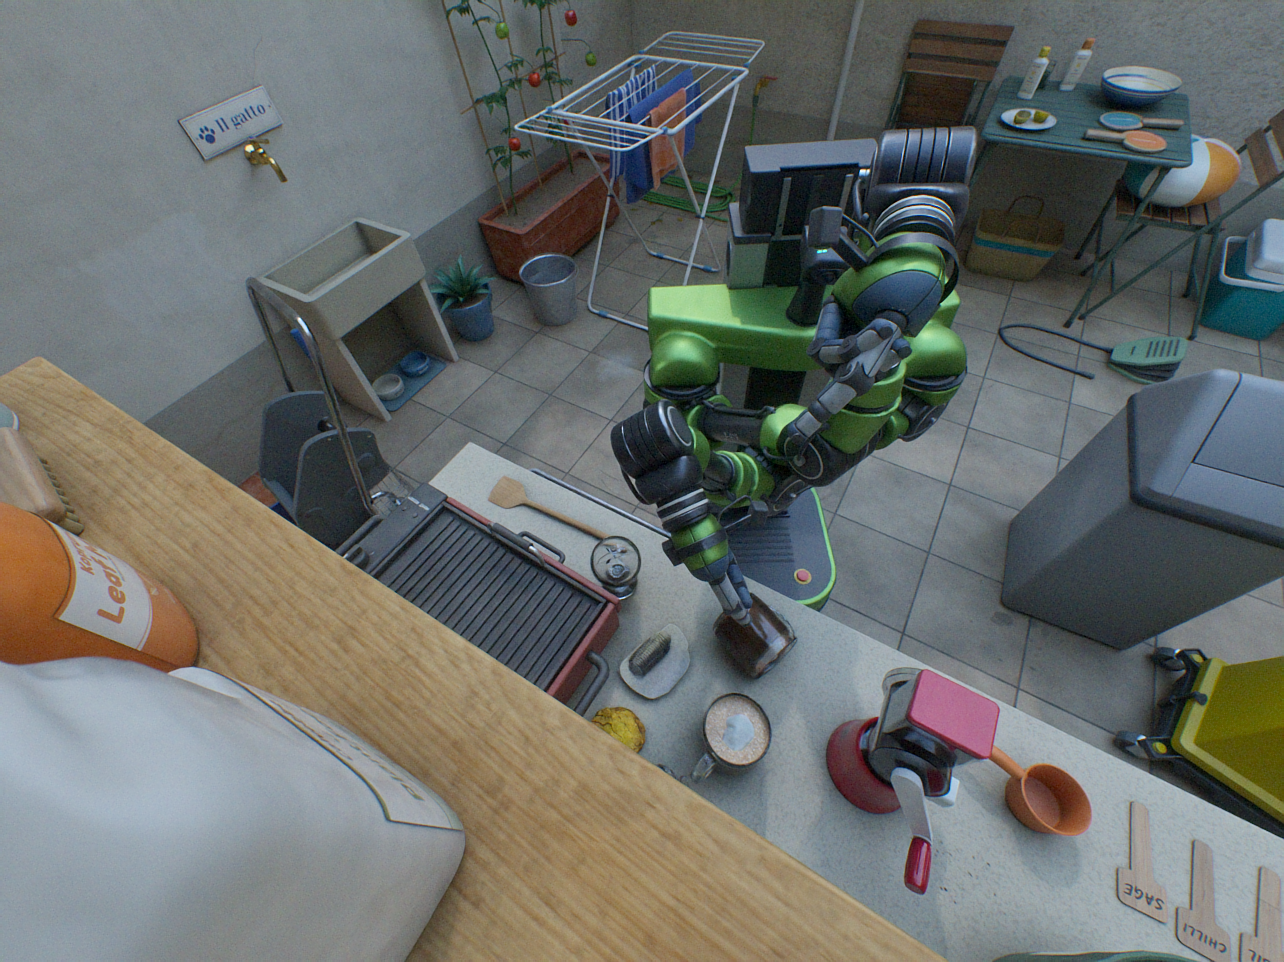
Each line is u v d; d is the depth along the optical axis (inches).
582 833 8.25
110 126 57.49
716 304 37.48
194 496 12.74
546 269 103.79
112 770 3.61
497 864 8.07
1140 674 60.28
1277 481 41.92
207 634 10.60
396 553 31.78
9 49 49.92
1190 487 44.03
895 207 15.72
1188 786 53.74
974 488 76.41
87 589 8.35
